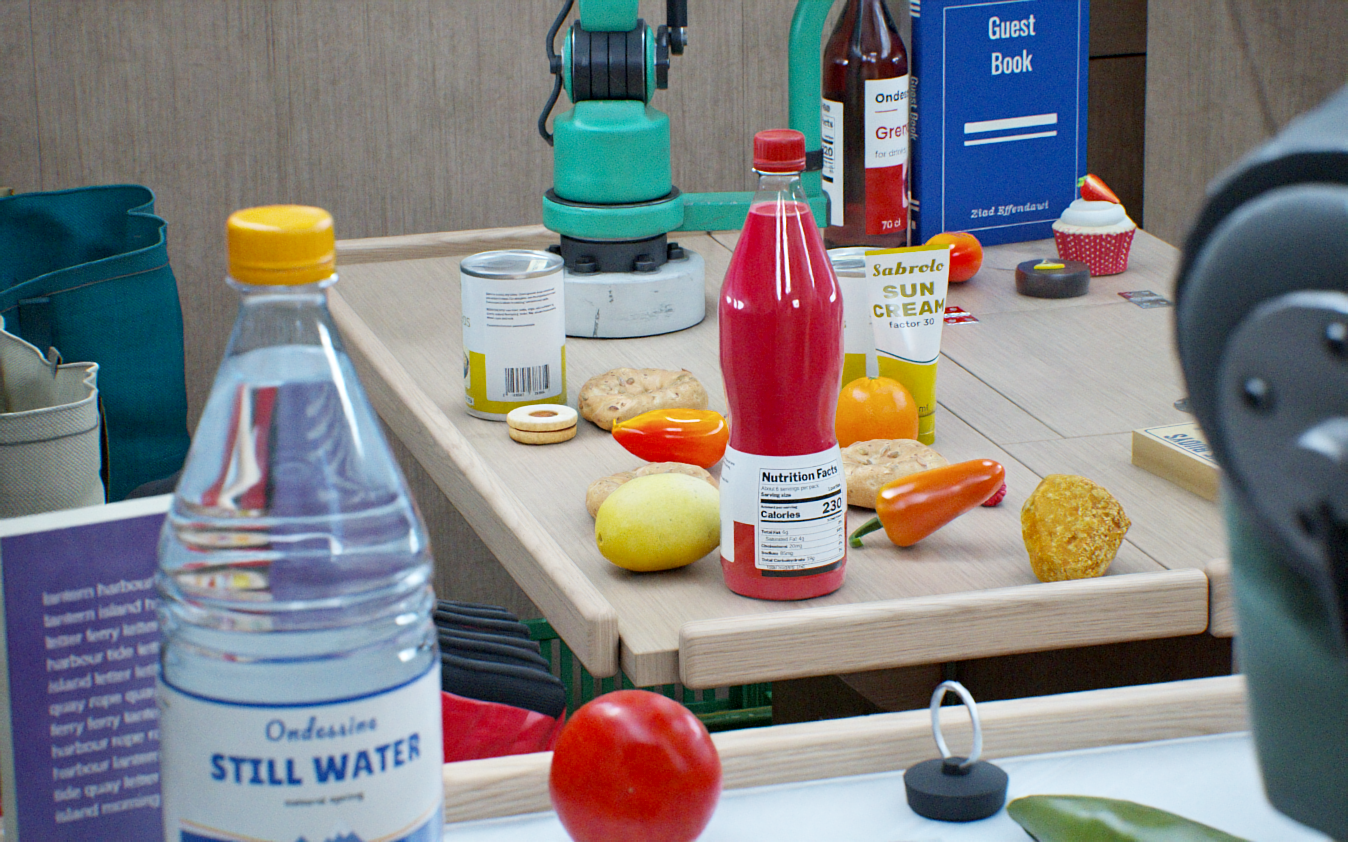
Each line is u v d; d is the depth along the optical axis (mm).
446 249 3266
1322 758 682
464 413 2775
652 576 2394
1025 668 2773
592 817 1423
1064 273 3079
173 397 3081
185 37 3654
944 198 3235
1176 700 1566
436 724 1155
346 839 1131
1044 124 3261
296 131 3707
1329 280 616
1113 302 3068
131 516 1287
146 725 1308
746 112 3829
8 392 2815
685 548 2380
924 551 2434
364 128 3725
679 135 3816
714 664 2246
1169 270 3171
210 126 3682
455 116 3747
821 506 2328
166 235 3088
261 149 3702
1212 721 1572
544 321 2739
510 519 2463
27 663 1282
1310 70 4336
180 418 3093
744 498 2328
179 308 3100
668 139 2996
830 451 2332
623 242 2990
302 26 3682
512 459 2656
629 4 2953
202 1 3649
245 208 3712
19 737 1287
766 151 2288
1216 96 4466
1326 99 4323
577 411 2774
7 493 2516
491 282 2725
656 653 2256
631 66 2955
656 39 2982
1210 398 652
